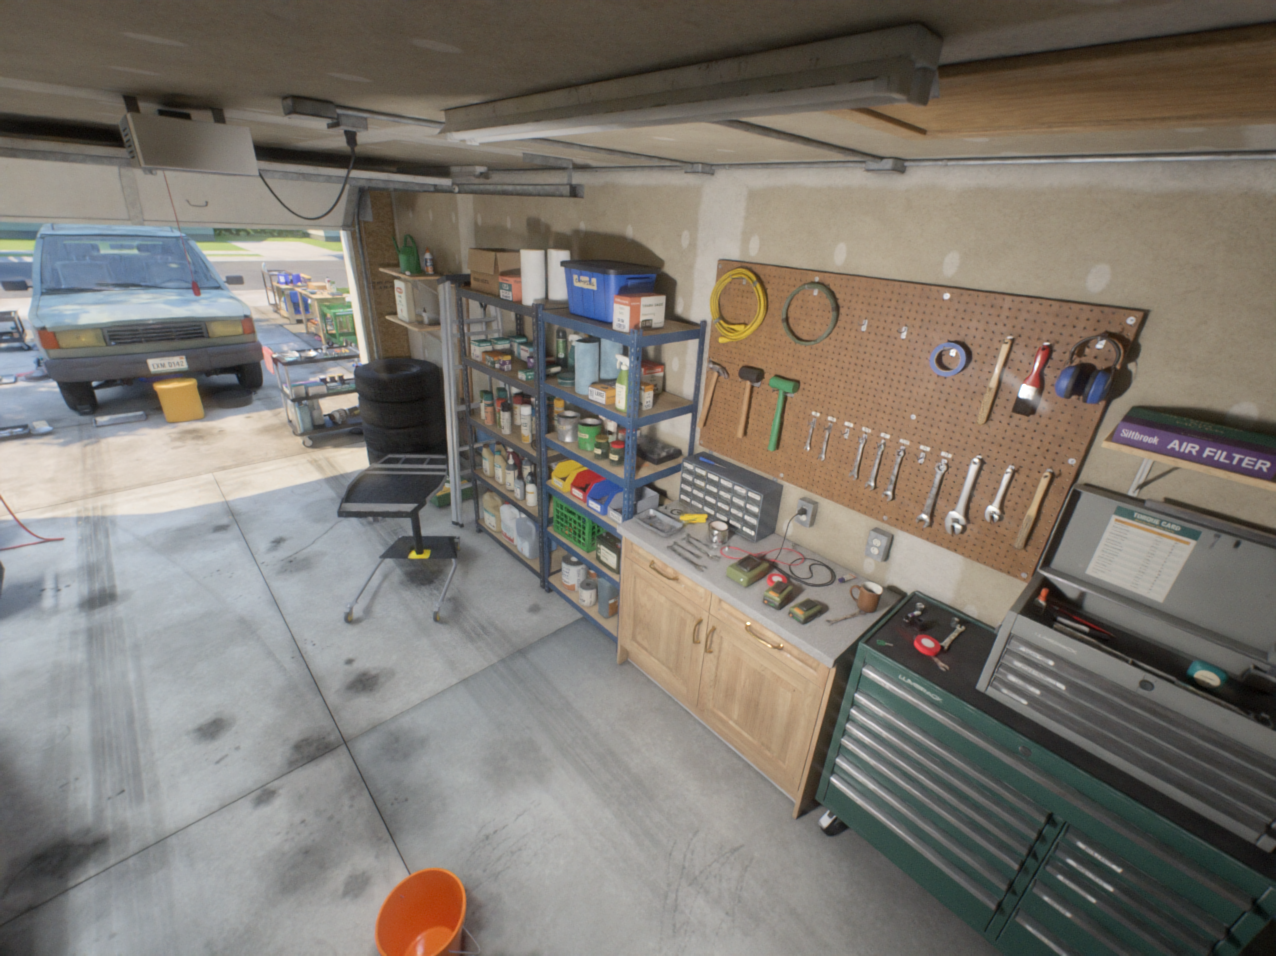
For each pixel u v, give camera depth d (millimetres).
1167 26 605
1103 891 1510
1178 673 1488
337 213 4546
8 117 2280
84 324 5278
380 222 4938
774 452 2518
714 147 1838
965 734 1658
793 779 2246
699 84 863
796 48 741
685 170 2400
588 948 1855
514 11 685
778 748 2267
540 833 2189
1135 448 1418
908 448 2063
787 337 2320
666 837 2202
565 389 2884
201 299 6274
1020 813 1626
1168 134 1175
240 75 1166
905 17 626
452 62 950
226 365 6109
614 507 2928
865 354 2093
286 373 5050
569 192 2597
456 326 4384
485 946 1844
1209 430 1402
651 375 2834
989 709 1663
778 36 716
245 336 6222
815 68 730
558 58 884
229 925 1857
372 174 3016
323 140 2413
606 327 2515
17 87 1503
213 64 1079
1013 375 1758
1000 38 673
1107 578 1705
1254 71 717
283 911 1902
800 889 2058
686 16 666
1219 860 1302
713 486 2749
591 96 1038
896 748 1887
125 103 1530
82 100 1669
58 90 1510
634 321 2425
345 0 684
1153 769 1418
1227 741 1307
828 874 2111
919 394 1985
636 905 1979
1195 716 1348
